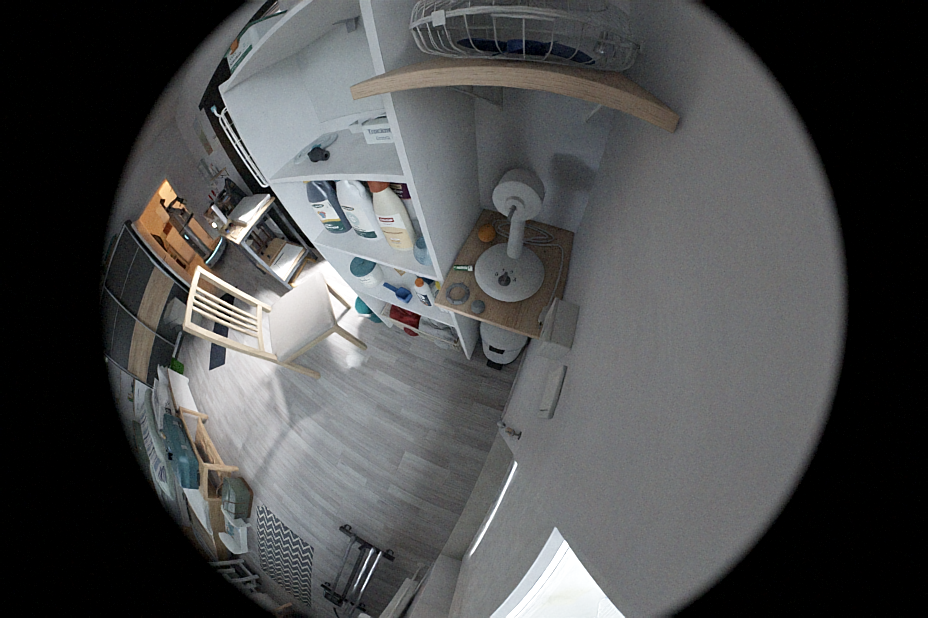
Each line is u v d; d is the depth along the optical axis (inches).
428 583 19.41
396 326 60.88
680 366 3.17
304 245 67.78
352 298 66.01
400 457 44.84
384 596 20.82
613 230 10.38
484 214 27.77
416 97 10.04
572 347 12.75
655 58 3.70
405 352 57.34
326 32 8.63
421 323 51.04
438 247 20.61
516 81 4.72
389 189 20.06
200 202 67.36
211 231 85.04
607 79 4.59
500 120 17.39
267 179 18.25
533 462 10.55
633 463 3.25
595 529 2.88
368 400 51.62
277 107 13.99
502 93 14.76
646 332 5.02
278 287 71.04
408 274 42.06
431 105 11.61
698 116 2.55
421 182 14.48
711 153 2.47
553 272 23.23
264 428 45.83
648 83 5.19
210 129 27.52
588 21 2.62
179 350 58.17
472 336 49.52
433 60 7.64
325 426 47.97
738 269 2.00
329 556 26.88
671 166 4.52
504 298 21.59
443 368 54.99
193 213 58.71
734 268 2.11
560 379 12.03
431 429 48.10
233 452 39.05
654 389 3.80
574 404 8.72
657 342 4.33
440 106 12.48
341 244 28.44
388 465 43.79
